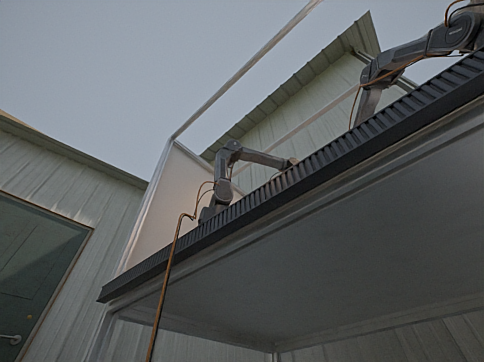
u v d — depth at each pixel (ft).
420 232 1.722
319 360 4.483
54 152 9.063
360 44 10.024
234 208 1.498
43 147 8.786
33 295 6.474
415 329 3.789
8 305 6.029
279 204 1.342
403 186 1.379
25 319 6.124
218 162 2.663
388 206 1.502
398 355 3.763
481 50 0.935
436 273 2.214
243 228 1.531
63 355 6.300
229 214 1.498
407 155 1.042
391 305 2.783
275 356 3.669
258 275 2.121
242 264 1.969
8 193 7.227
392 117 1.042
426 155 1.058
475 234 1.765
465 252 1.952
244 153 3.005
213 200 2.231
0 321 5.786
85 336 6.845
